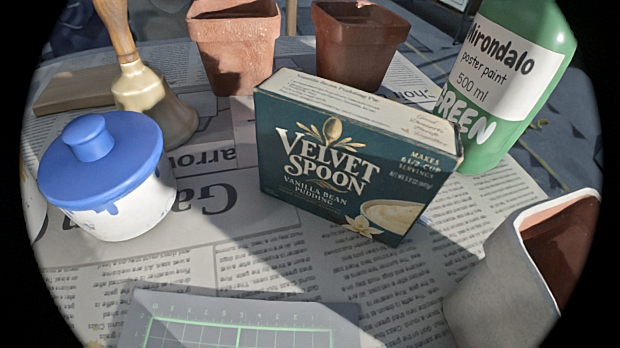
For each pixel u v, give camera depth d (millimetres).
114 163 134
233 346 124
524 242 111
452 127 130
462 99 196
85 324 119
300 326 134
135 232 155
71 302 125
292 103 128
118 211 135
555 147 1479
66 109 241
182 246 161
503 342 94
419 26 2849
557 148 1475
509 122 177
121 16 158
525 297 79
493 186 221
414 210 140
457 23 3197
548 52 136
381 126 119
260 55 248
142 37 1971
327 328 134
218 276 150
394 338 134
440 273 162
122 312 129
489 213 199
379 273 160
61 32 1674
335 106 127
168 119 213
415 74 359
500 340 96
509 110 170
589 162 1421
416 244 176
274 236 172
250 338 127
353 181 143
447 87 210
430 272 162
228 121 251
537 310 74
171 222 171
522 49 144
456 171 225
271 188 184
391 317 142
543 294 72
